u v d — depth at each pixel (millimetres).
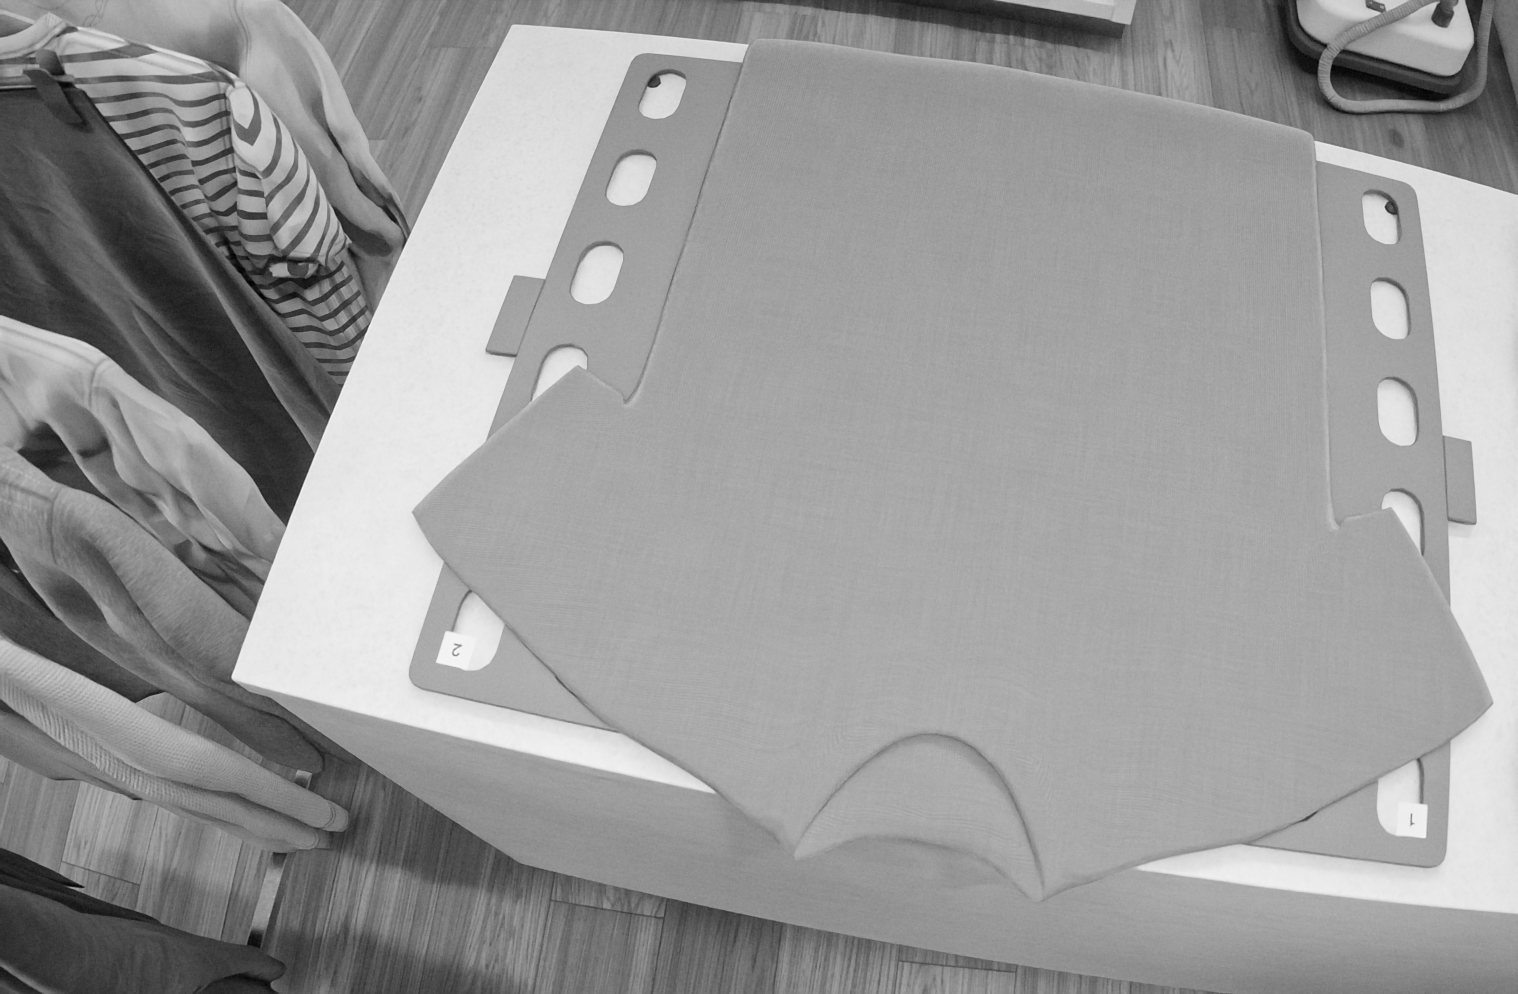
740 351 833
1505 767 697
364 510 801
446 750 814
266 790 901
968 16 2248
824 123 924
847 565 760
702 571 761
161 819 1599
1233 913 807
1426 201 902
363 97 2205
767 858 955
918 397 812
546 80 973
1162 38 2220
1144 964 1207
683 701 726
